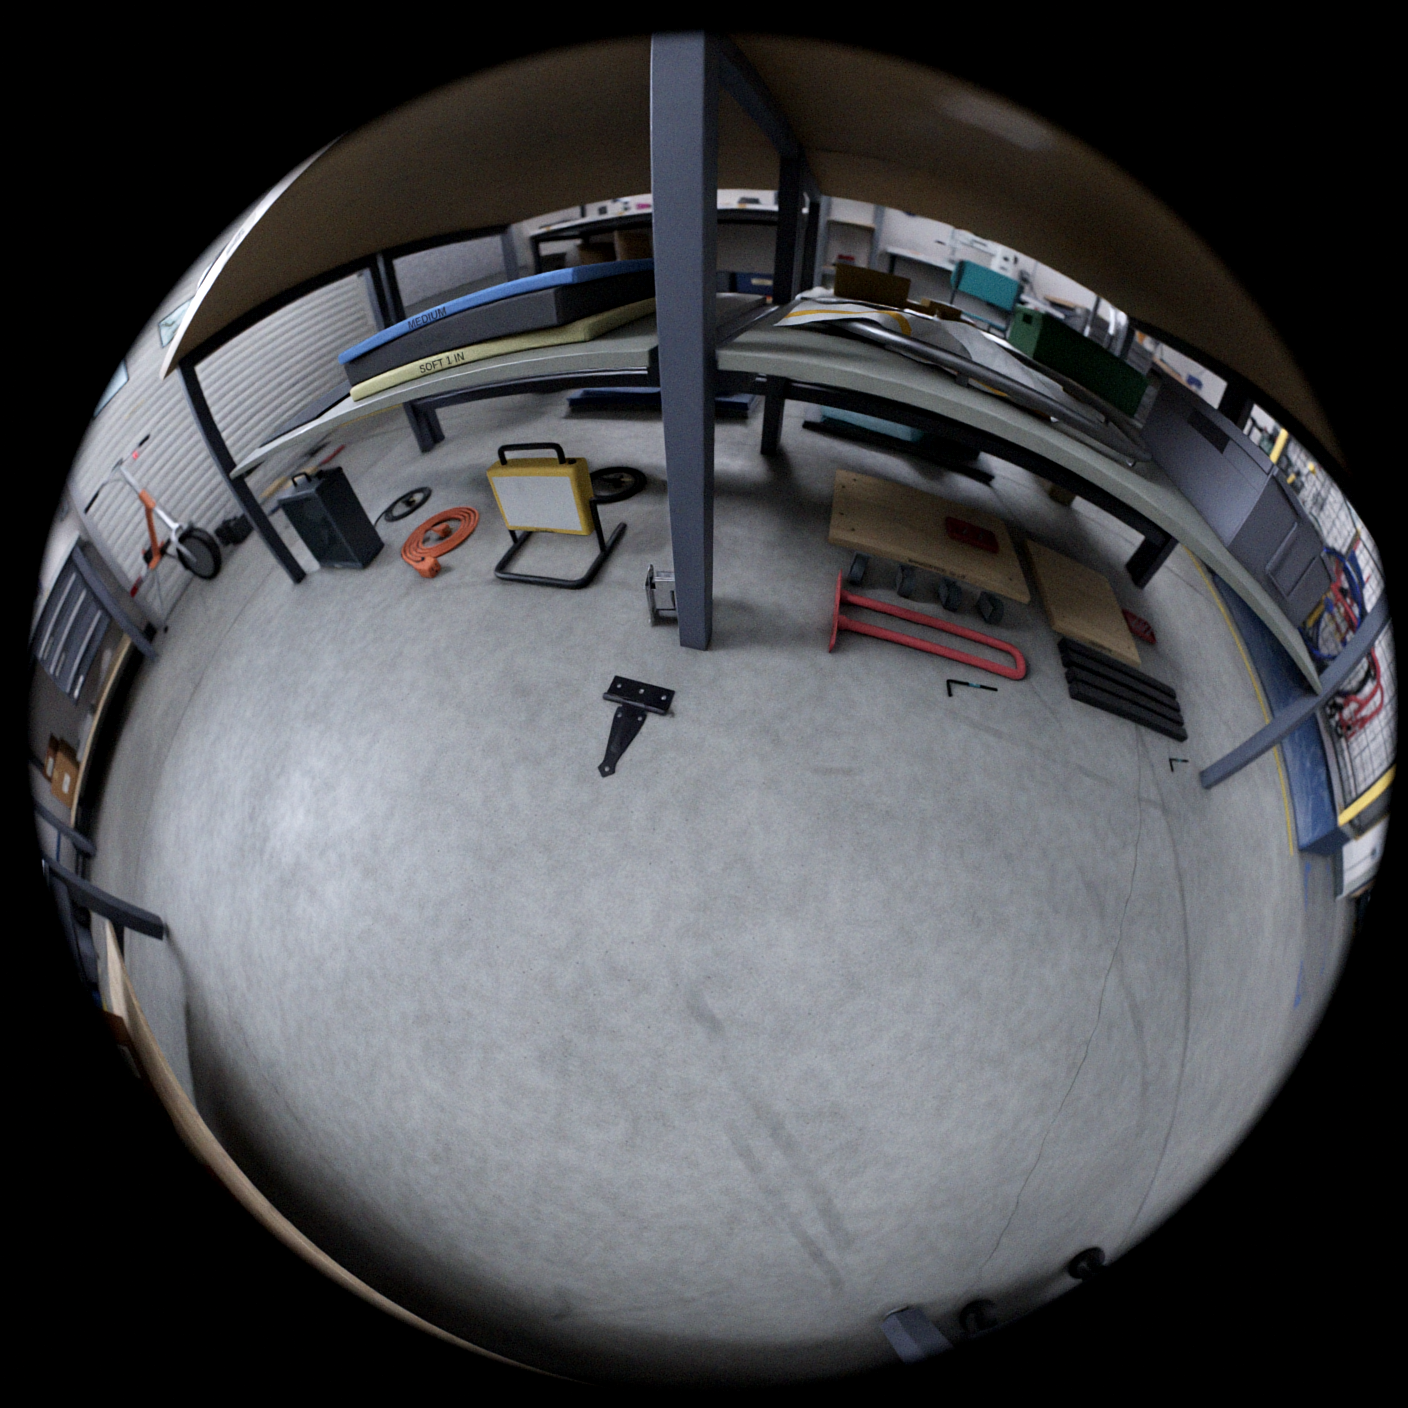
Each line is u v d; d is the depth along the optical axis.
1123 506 0.665
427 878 0.453
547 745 0.552
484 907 0.441
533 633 0.649
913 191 0.355
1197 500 0.261
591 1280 0.150
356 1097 0.265
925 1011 0.380
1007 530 0.843
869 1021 0.380
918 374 0.270
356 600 0.715
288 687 0.602
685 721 0.572
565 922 0.440
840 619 0.631
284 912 0.390
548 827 0.497
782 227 0.428
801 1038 0.375
